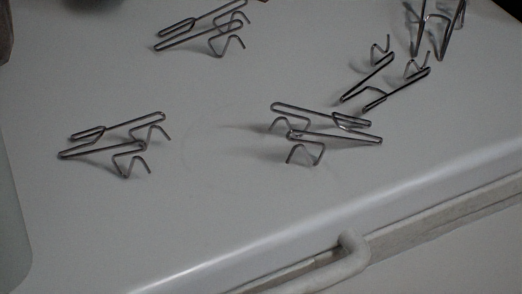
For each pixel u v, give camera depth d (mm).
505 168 777
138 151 720
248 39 876
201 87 825
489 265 863
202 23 896
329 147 764
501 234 844
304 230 705
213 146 768
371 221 734
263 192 728
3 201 617
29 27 898
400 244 782
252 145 768
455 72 833
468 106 799
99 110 805
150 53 863
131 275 669
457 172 751
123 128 787
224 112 799
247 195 726
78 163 756
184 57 857
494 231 836
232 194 727
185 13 909
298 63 847
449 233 806
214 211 714
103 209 718
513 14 1105
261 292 681
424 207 755
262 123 788
